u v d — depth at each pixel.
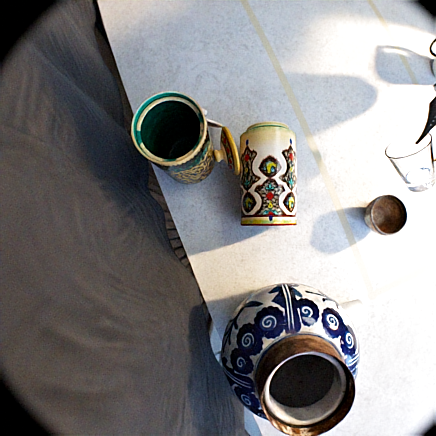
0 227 0.146
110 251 0.290
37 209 0.186
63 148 0.278
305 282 0.574
